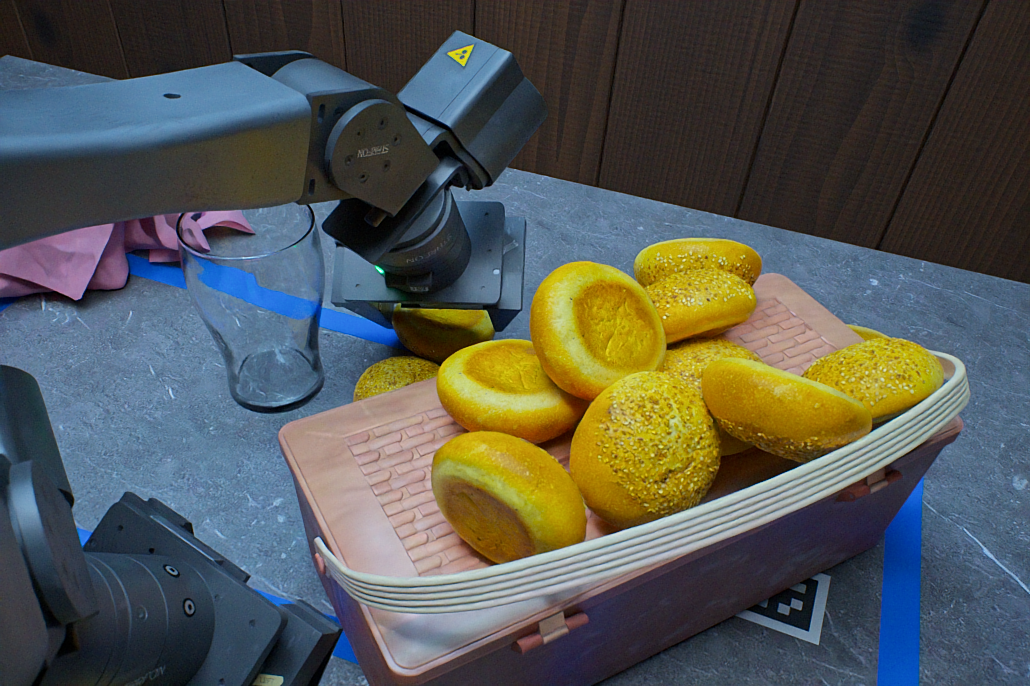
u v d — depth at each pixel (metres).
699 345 0.452
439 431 0.448
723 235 0.826
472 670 0.386
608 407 0.386
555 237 0.807
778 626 0.521
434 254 0.507
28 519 0.223
